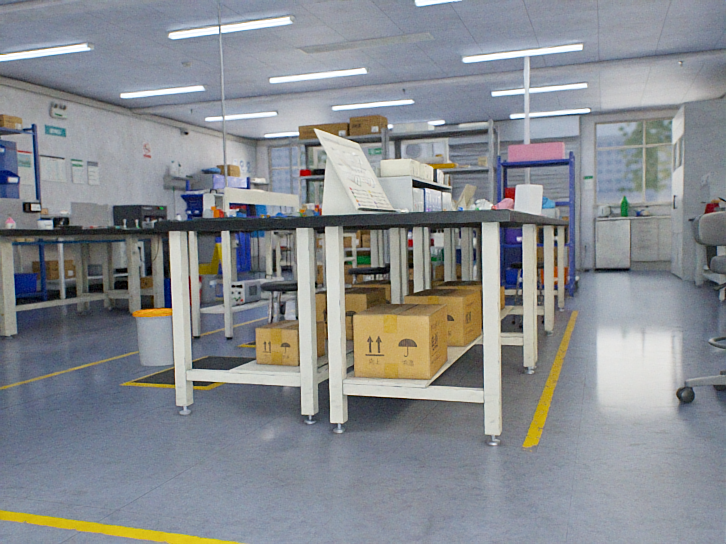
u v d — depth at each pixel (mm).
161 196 11084
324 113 11100
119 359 4061
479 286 3620
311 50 7299
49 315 6556
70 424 2657
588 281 9176
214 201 4729
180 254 2707
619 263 11354
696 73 8916
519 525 1652
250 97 9657
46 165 8806
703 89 9976
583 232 12079
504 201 4850
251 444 2339
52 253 8908
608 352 3913
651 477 1951
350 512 1750
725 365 3485
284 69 8112
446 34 6838
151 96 9497
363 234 8091
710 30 6979
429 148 12840
